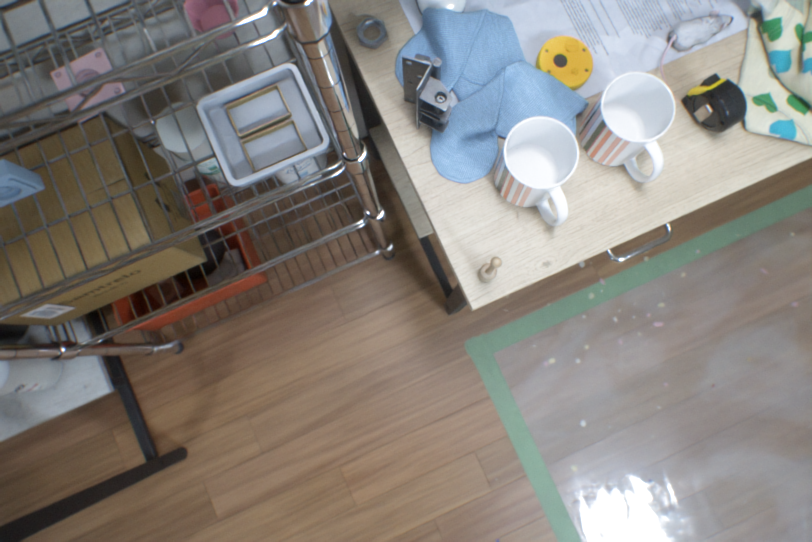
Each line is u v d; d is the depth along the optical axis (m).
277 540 1.408
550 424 1.446
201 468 1.427
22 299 0.659
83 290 0.856
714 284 1.492
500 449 1.437
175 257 0.896
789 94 0.757
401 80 0.763
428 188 0.749
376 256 1.495
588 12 0.780
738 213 1.516
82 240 0.789
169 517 1.413
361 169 0.709
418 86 0.640
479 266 0.737
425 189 0.749
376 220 1.005
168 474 1.425
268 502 1.418
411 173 0.752
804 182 1.527
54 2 0.670
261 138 0.682
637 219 0.746
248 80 0.666
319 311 1.477
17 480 1.421
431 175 0.752
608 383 1.459
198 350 1.463
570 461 1.435
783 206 1.518
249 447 1.434
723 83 0.707
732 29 0.779
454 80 0.750
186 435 1.437
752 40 0.773
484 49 0.761
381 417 1.445
